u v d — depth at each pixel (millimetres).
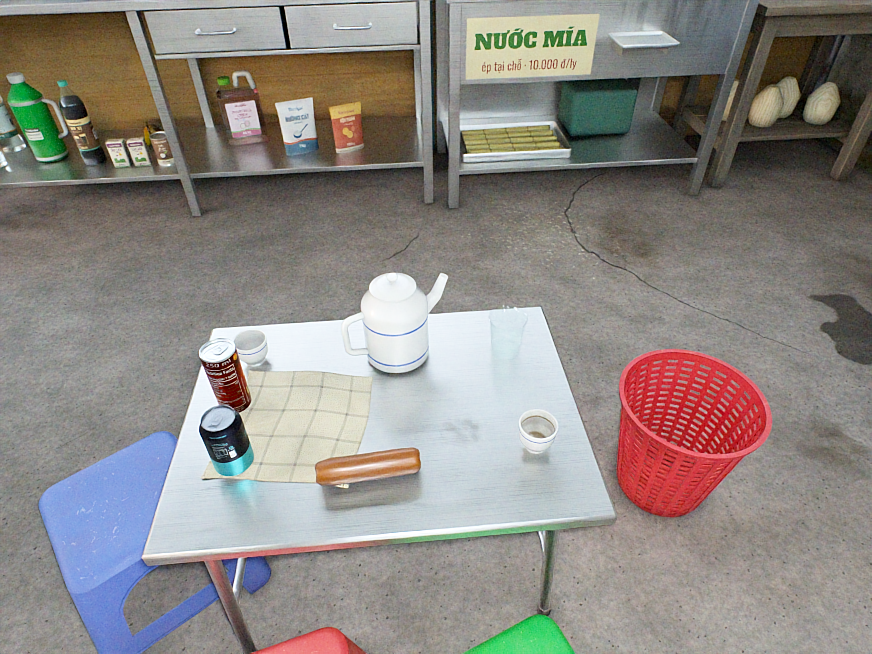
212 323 1868
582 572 1233
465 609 1178
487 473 838
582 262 2102
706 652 1111
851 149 2459
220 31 1916
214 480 835
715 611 1168
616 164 2367
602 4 1954
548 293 1966
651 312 1883
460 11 1923
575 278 2029
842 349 1738
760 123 2496
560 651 868
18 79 2195
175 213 2406
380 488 821
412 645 1127
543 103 2712
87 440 1515
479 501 804
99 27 2388
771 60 2727
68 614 1179
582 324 1842
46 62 2456
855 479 1398
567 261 2108
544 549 1000
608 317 1867
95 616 987
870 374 1661
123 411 1590
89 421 1564
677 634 1136
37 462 1464
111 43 2431
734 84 2487
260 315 1896
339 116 2323
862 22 2127
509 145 2425
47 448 1497
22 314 1915
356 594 1203
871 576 1218
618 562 1248
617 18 1987
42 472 1441
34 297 1984
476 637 1137
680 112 2742
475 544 1284
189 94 2594
